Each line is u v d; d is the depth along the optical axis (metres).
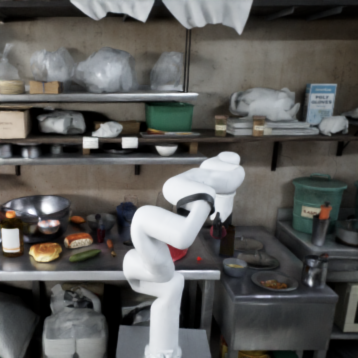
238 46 2.175
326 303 1.688
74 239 1.973
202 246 1.998
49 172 2.362
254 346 1.743
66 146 2.286
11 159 1.966
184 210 1.241
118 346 1.548
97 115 2.273
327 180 2.222
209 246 2.155
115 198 2.405
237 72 2.211
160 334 1.438
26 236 1.985
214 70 2.208
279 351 1.914
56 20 2.139
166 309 1.405
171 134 2.038
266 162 2.346
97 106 2.260
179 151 2.121
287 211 2.410
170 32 2.155
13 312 2.166
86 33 2.156
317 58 2.191
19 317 2.197
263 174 2.366
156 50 2.180
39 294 2.527
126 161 1.970
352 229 2.039
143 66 2.202
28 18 2.136
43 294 2.577
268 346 1.743
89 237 2.006
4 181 2.376
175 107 2.025
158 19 2.138
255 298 1.676
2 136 1.941
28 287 2.563
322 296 1.674
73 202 2.411
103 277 1.764
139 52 2.183
